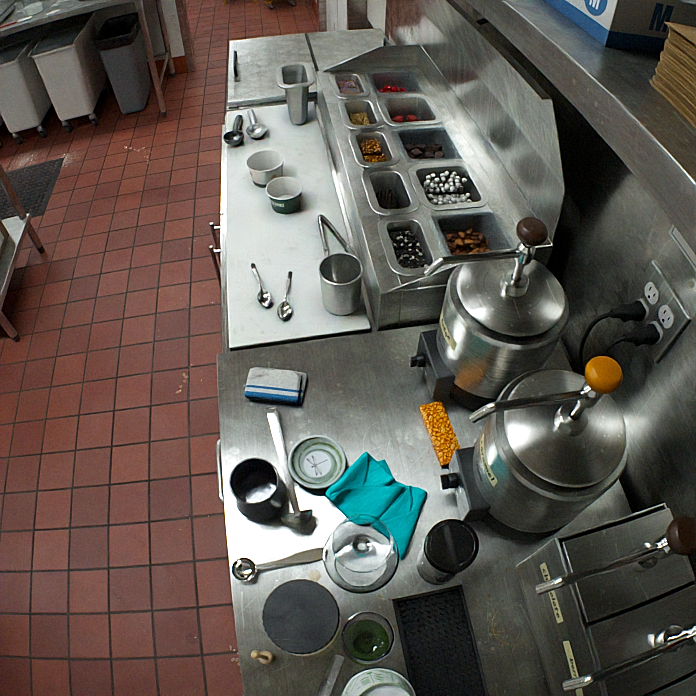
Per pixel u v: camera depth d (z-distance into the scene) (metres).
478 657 0.670
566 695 0.575
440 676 0.659
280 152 1.396
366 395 0.943
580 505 0.631
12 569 1.532
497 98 0.998
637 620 0.524
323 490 0.836
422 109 1.408
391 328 1.042
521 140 0.944
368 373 0.971
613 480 0.620
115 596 1.516
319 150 1.401
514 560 0.764
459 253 1.056
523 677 0.654
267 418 0.913
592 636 0.518
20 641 1.383
